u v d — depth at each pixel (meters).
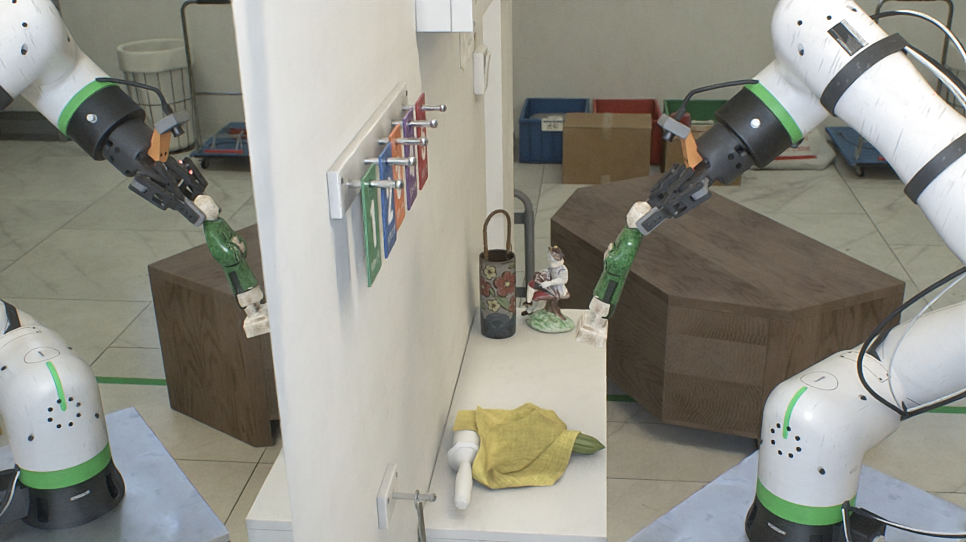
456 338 1.944
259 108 0.780
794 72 1.251
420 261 1.520
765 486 1.431
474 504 1.596
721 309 2.921
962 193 1.107
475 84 2.111
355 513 1.134
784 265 3.142
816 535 1.418
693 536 1.488
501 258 2.114
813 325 2.908
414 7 1.423
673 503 2.914
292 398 0.884
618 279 1.432
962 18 5.828
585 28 6.069
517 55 6.174
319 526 0.983
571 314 2.211
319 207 0.957
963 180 1.108
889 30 5.895
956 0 5.794
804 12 1.209
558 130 5.782
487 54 2.119
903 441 3.181
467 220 2.070
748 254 3.228
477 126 2.205
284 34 0.838
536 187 5.496
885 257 4.521
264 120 0.793
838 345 2.982
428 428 1.632
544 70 6.193
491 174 2.397
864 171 5.523
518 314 2.217
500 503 1.597
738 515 1.531
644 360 3.156
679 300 2.956
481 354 2.051
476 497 1.613
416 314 1.496
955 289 4.199
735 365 2.972
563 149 5.463
